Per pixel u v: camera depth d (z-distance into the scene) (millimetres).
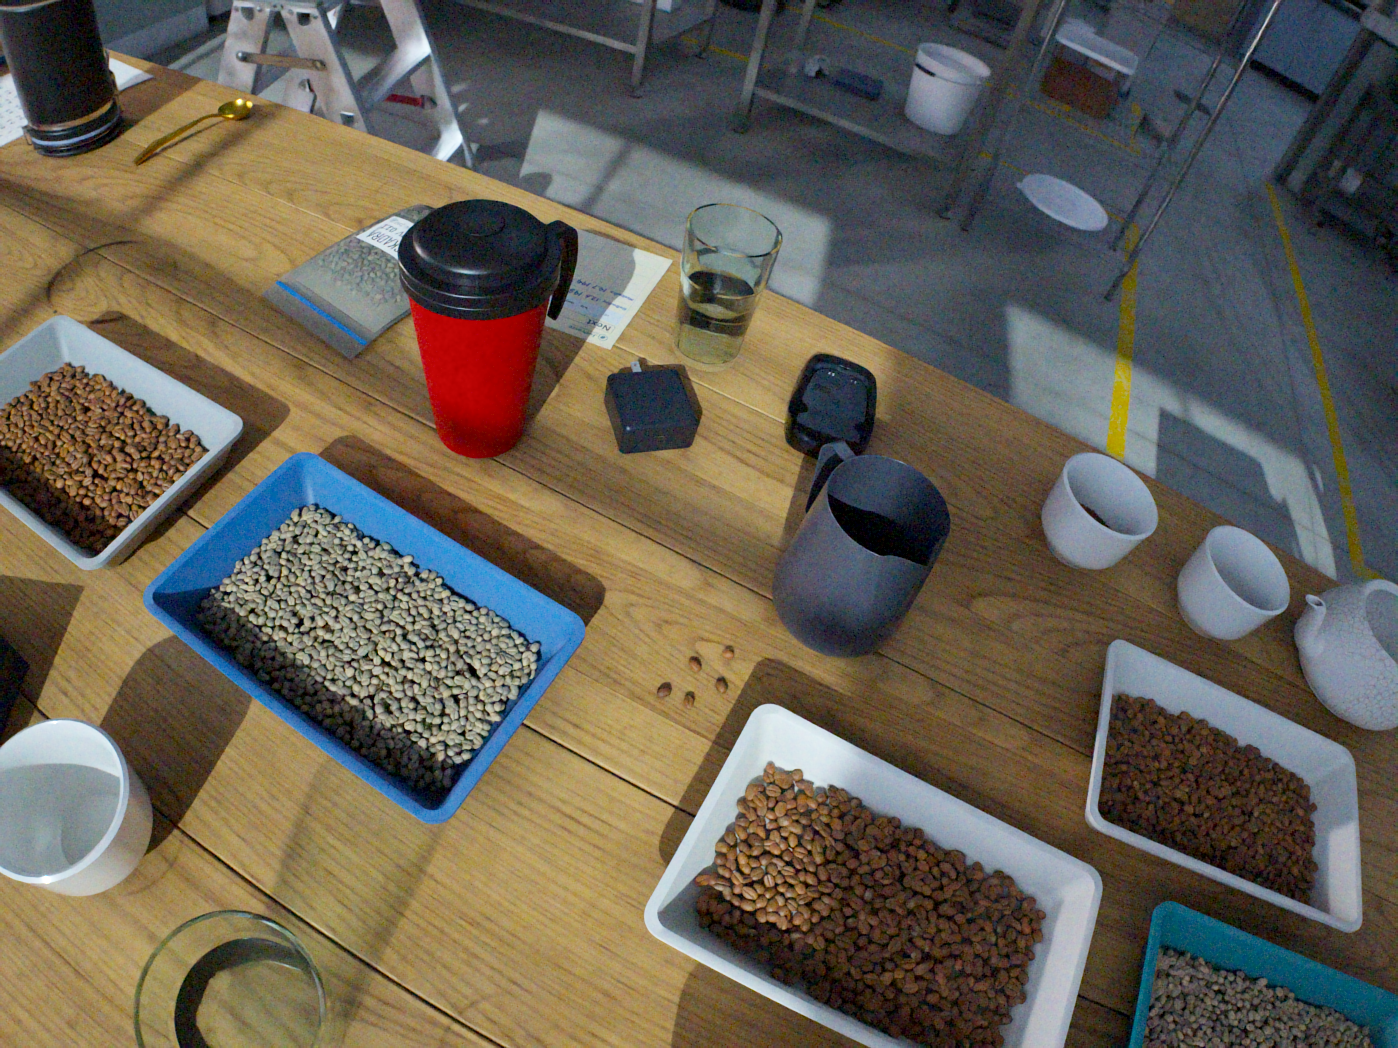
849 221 2678
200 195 729
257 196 740
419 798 417
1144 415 2342
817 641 517
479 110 2751
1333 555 2138
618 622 526
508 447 589
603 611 529
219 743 426
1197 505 706
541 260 477
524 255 463
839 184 2835
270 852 396
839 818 467
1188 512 697
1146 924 453
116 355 542
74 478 495
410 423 595
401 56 1820
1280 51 6007
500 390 528
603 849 435
